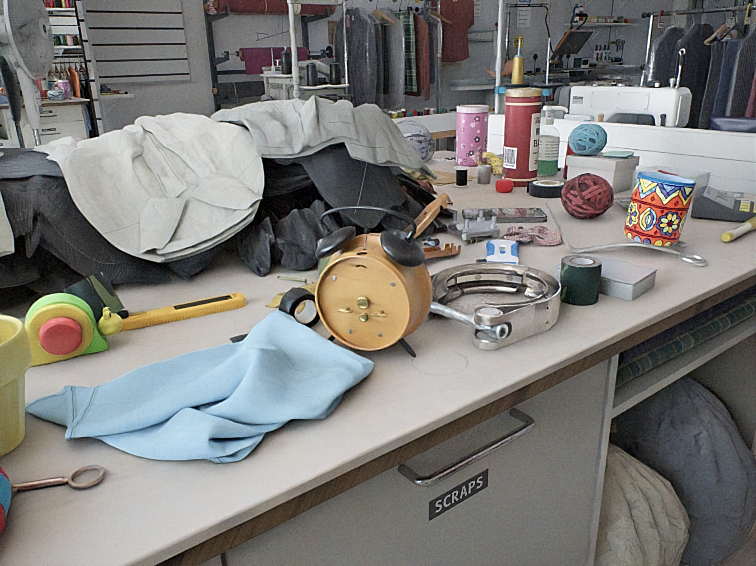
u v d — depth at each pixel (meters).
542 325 0.689
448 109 6.062
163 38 4.290
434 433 0.557
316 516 0.620
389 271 0.610
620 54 7.503
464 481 0.758
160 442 0.488
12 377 0.478
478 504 0.790
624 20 7.130
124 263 0.852
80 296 0.707
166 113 4.450
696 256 0.913
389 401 0.563
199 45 4.466
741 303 1.222
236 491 0.451
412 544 0.728
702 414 1.260
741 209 1.099
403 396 0.570
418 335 0.694
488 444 0.708
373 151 0.934
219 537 0.441
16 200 0.799
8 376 0.474
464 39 5.655
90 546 0.403
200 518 0.425
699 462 1.238
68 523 0.424
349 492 0.640
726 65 3.974
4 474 0.435
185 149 0.931
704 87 4.244
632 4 7.392
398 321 0.625
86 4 3.957
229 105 4.716
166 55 4.330
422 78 5.165
